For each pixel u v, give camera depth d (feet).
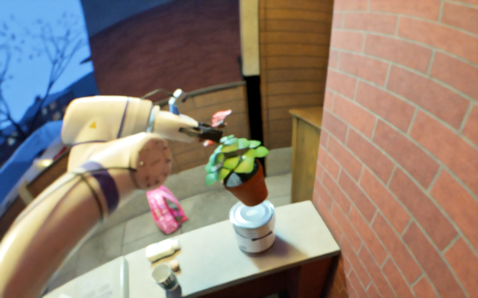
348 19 0.801
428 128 0.993
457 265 1.223
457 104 0.703
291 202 5.960
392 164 1.453
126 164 0.753
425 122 0.987
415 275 1.670
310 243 2.881
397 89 1.014
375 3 0.454
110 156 0.687
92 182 0.620
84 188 0.590
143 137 0.769
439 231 1.283
